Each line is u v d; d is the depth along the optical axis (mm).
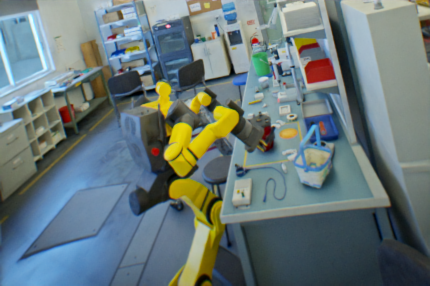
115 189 3243
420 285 1076
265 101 2586
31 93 4830
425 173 1314
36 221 3131
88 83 6456
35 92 4830
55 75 5576
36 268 2623
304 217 1424
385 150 1526
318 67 1953
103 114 5662
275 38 6365
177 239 2398
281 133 2034
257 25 6231
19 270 2685
